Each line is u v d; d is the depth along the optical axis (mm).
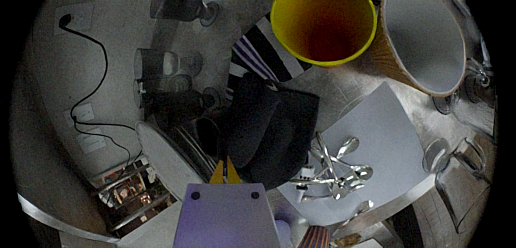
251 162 277
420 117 117
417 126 123
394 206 163
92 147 318
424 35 58
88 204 248
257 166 258
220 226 67
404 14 63
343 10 94
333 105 196
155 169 511
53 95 111
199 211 74
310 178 230
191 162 291
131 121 457
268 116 196
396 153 152
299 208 288
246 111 192
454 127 70
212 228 65
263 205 85
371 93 158
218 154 173
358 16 78
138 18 234
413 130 128
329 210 247
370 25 62
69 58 121
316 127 220
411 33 78
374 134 170
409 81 61
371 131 172
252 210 81
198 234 59
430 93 50
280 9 93
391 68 82
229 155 189
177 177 372
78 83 184
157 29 280
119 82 317
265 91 196
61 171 143
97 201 353
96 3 102
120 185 4785
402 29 88
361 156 189
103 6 125
